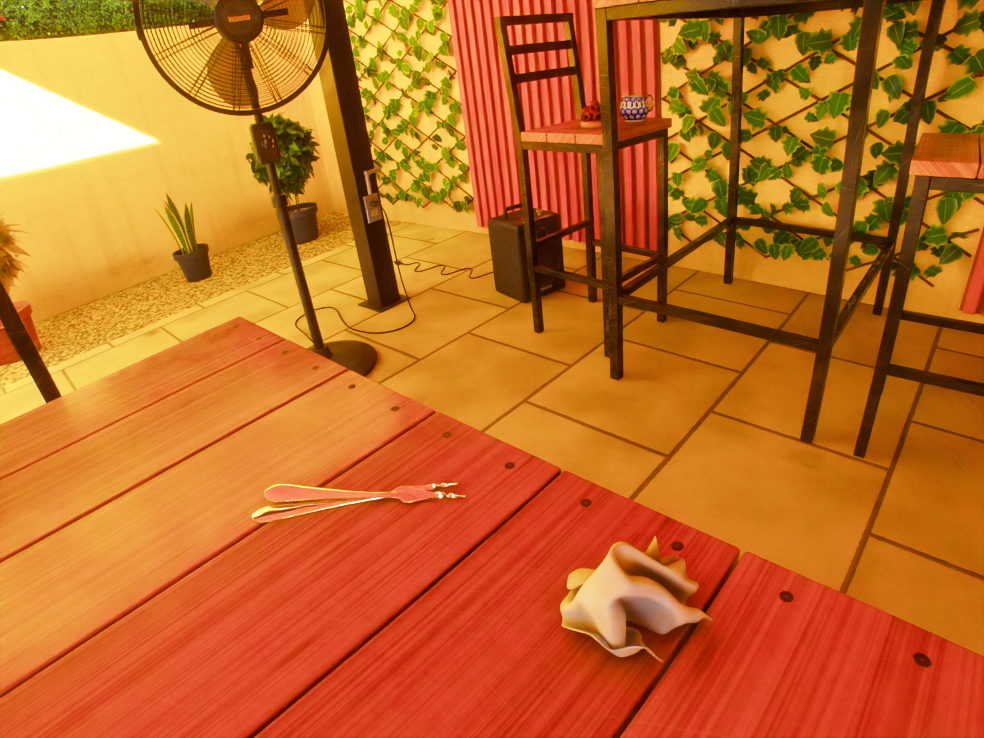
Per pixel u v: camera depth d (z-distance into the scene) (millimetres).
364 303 2643
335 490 401
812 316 2045
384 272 2535
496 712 254
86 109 3018
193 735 255
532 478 398
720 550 321
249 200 3910
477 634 294
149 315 2940
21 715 272
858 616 268
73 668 293
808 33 1799
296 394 540
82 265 3221
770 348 1884
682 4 1183
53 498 435
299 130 3517
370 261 2480
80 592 343
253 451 465
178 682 281
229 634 307
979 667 237
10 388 2354
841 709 231
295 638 301
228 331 700
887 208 1872
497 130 2973
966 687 231
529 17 1749
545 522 360
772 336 1395
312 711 263
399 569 339
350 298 2745
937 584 1022
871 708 229
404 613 311
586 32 2358
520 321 2293
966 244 1766
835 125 1894
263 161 1732
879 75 1734
